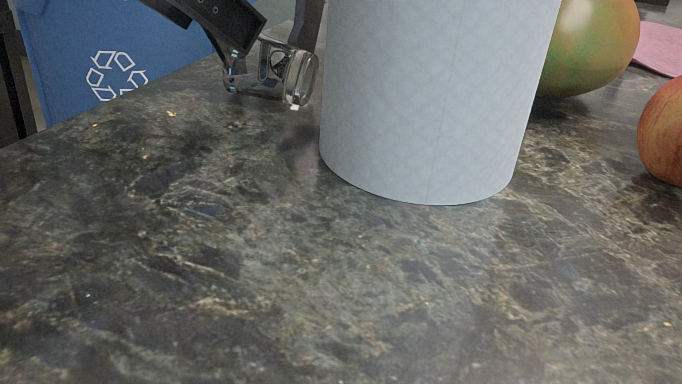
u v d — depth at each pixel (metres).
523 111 0.300
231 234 0.270
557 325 0.235
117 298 0.228
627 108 0.453
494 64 0.267
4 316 0.215
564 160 0.366
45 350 0.203
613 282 0.262
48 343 0.206
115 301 0.227
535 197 0.323
